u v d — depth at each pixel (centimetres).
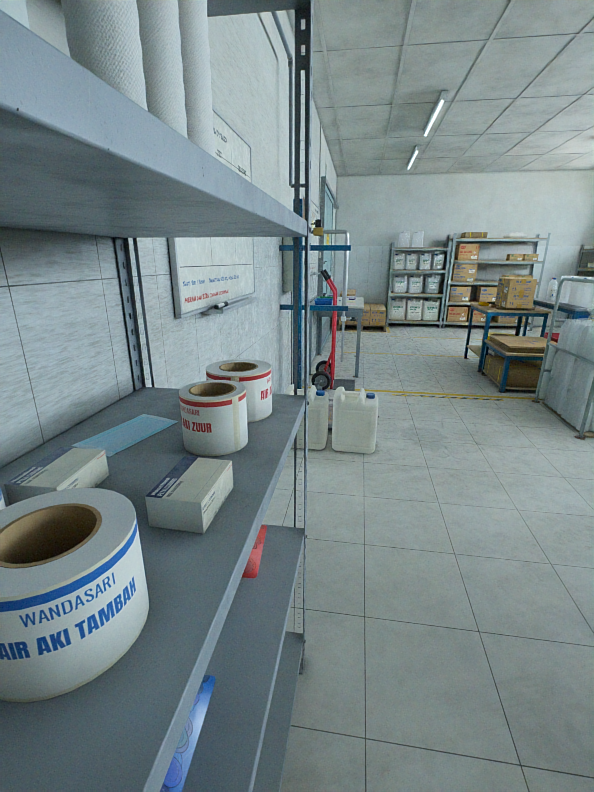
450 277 736.3
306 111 80.6
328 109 422.8
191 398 66.4
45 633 29.1
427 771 102.4
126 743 28.1
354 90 375.1
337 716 114.7
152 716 29.7
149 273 108.3
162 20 41.2
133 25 35.3
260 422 83.5
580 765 103.7
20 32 13.6
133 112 20.4
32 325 70.4
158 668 33.2
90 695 31.2
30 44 14.0
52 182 26.0
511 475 243.6
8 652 28.9
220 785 57.9
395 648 134.8
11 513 36.3
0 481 61.0
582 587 160.3
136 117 20.7
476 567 170.5
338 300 478.1
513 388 393.0
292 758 105.0
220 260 156.6
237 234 79.9
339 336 682.1
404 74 342.2
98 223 56.2
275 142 246.3
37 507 37.2
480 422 323.0
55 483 52.1
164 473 63.5
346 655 132.4
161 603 39.5
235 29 164.7
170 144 24.4
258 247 219.7
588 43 291.9
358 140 532.4
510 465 255.5
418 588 159.5
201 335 146.6
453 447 279.7
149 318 109.6
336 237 791.6
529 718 114.3
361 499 218.6
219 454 69.1
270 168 237.2
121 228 65.3
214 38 143.6
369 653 133.1
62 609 29.2
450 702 118.4
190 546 47.4
